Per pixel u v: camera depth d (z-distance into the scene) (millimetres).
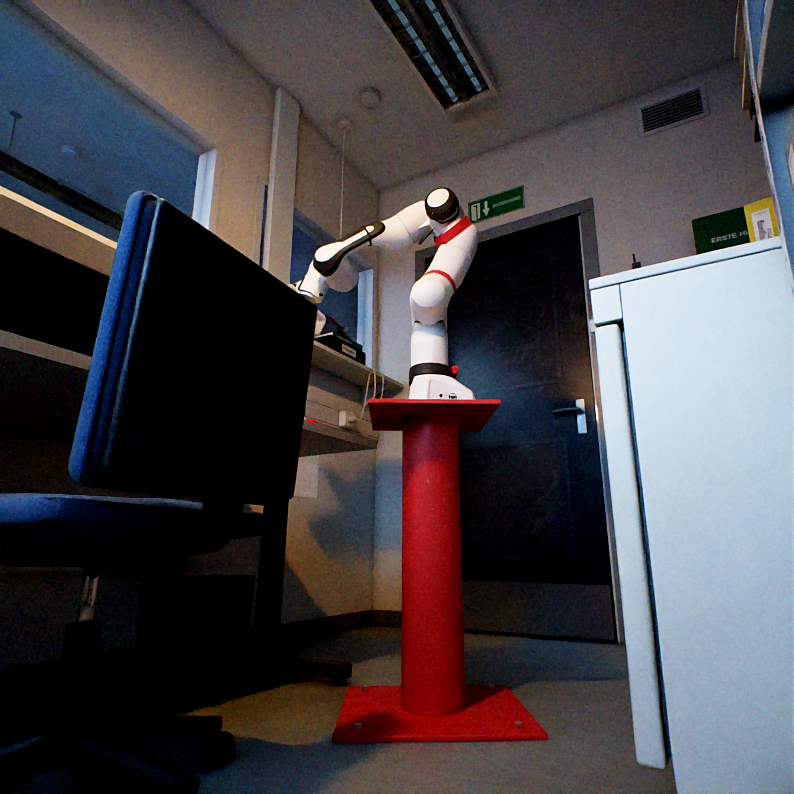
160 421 772
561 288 2863
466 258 1651
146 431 751
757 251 848
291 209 2759
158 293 774
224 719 1304
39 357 961
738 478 793
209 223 2328
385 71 2744
